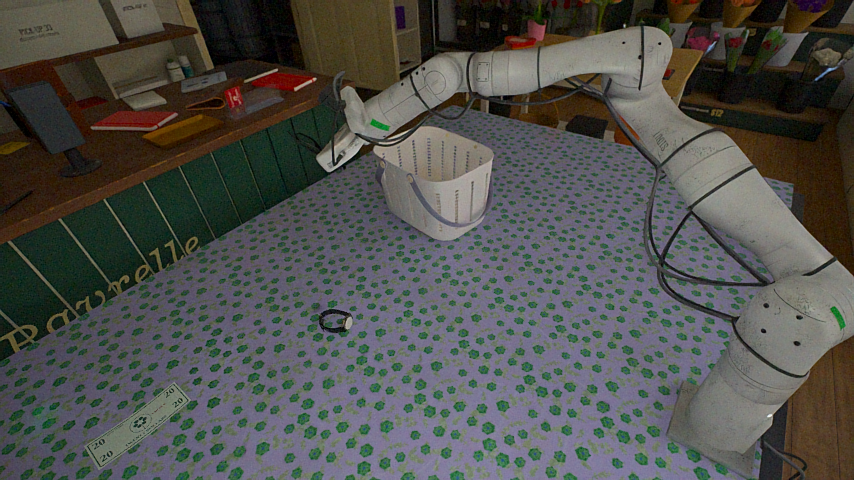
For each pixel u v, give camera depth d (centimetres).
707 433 65.9
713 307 90.9
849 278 49.0
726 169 54.1
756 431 61.7
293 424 73.0
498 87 68.0
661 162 61.2
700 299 92.8
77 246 107.6
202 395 77.9
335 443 70.2
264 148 144.0
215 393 78.2
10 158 118.9
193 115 140.3
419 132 120.8
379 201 127.7
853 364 163.1
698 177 55.9
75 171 110.1
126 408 76.3
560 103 383.1
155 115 136.9
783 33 308.4
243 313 93.6
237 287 100.2
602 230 113.2
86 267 110.9
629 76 61.1
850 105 313.1
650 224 62.8
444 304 93.9
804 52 326.7
